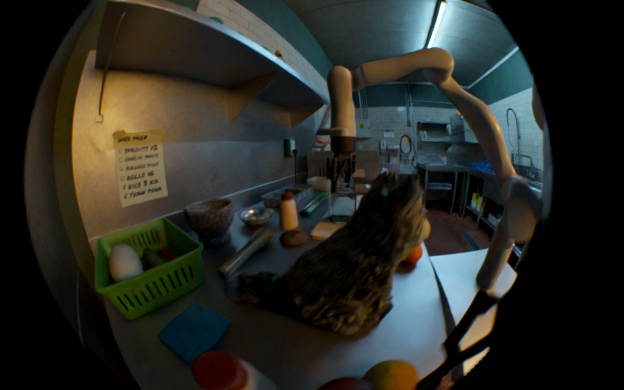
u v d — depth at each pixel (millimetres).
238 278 232
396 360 77
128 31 132
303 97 848
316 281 177
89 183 210
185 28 214
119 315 108
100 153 237
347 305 161
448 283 267
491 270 155
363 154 995
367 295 160
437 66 242
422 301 161
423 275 217
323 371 97
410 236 138
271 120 909
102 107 218
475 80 1335
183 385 50
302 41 1260
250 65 459
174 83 412
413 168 2775
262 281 223
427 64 257
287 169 1081
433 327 103
